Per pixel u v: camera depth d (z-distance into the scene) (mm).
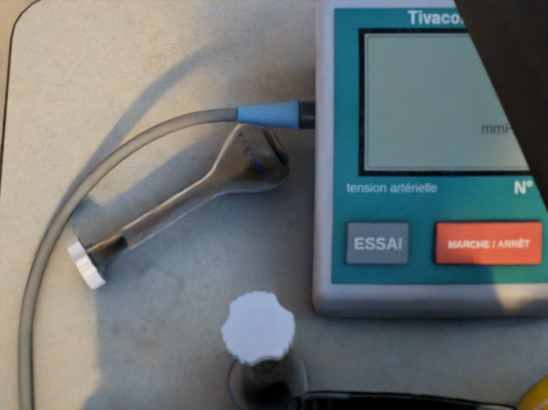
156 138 518
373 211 453
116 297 503
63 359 490
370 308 455
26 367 484
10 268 521
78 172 544
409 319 471
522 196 440
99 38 588
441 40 455
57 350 493
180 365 479
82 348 492
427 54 456
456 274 442
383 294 448
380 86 458
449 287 442
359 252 448
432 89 453
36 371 489
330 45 467
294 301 486
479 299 440
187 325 489
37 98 573
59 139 557
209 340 483
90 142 553
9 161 555
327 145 462
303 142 531
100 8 599
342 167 458
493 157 444
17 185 546
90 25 593
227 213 517
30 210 537
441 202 447
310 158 526
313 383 463
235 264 502
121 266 512
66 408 476
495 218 441
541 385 401
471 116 448
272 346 357
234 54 567
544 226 436
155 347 486
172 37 579
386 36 461
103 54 581
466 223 441
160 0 594
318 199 461
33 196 541
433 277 444
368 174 455
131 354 486
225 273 500
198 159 536
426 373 455
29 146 558
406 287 446
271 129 538
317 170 465
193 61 569
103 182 539
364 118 458
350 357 467
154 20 588
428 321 469
